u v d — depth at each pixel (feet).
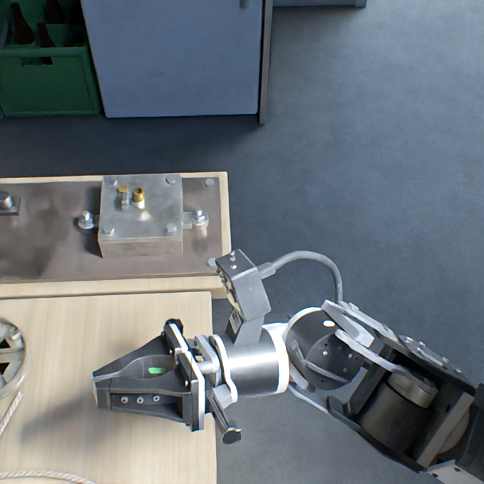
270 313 5.743
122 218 2.454
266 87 6.564
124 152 6.733
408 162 6.723
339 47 7.676
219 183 2.713
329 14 8.003
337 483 4.965
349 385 5.392
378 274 5.981
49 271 2.466
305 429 5.186
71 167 6.612
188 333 2.364
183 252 2.522
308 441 5.135
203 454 2.129
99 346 2.330
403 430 1.841
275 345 1.792
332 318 1.918
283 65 7.491
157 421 2.186
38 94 6.730
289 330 1.941
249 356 1.759
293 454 5.078
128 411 1.683
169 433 2.165
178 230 2.428
